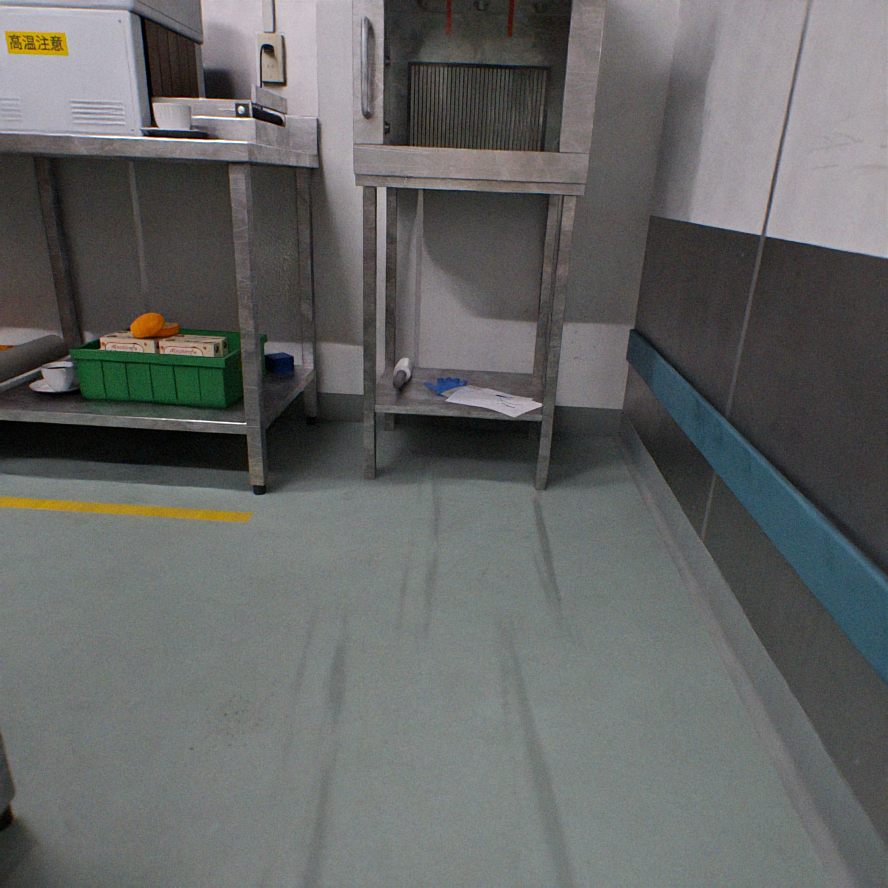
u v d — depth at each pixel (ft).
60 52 4.930
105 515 5.342
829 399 3.084
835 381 3.041
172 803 2.929
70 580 4.481
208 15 6.292
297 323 7.287
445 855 2.754
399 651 3.939
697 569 4.695
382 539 5.162
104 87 4.997
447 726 3.409
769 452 3.674
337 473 6.286
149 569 4.643
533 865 2.728
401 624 4.180
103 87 4.998
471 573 4.761
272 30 6.255
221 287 7.197
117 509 5.443
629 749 3.316
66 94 5.030
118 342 5.888
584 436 7.501
